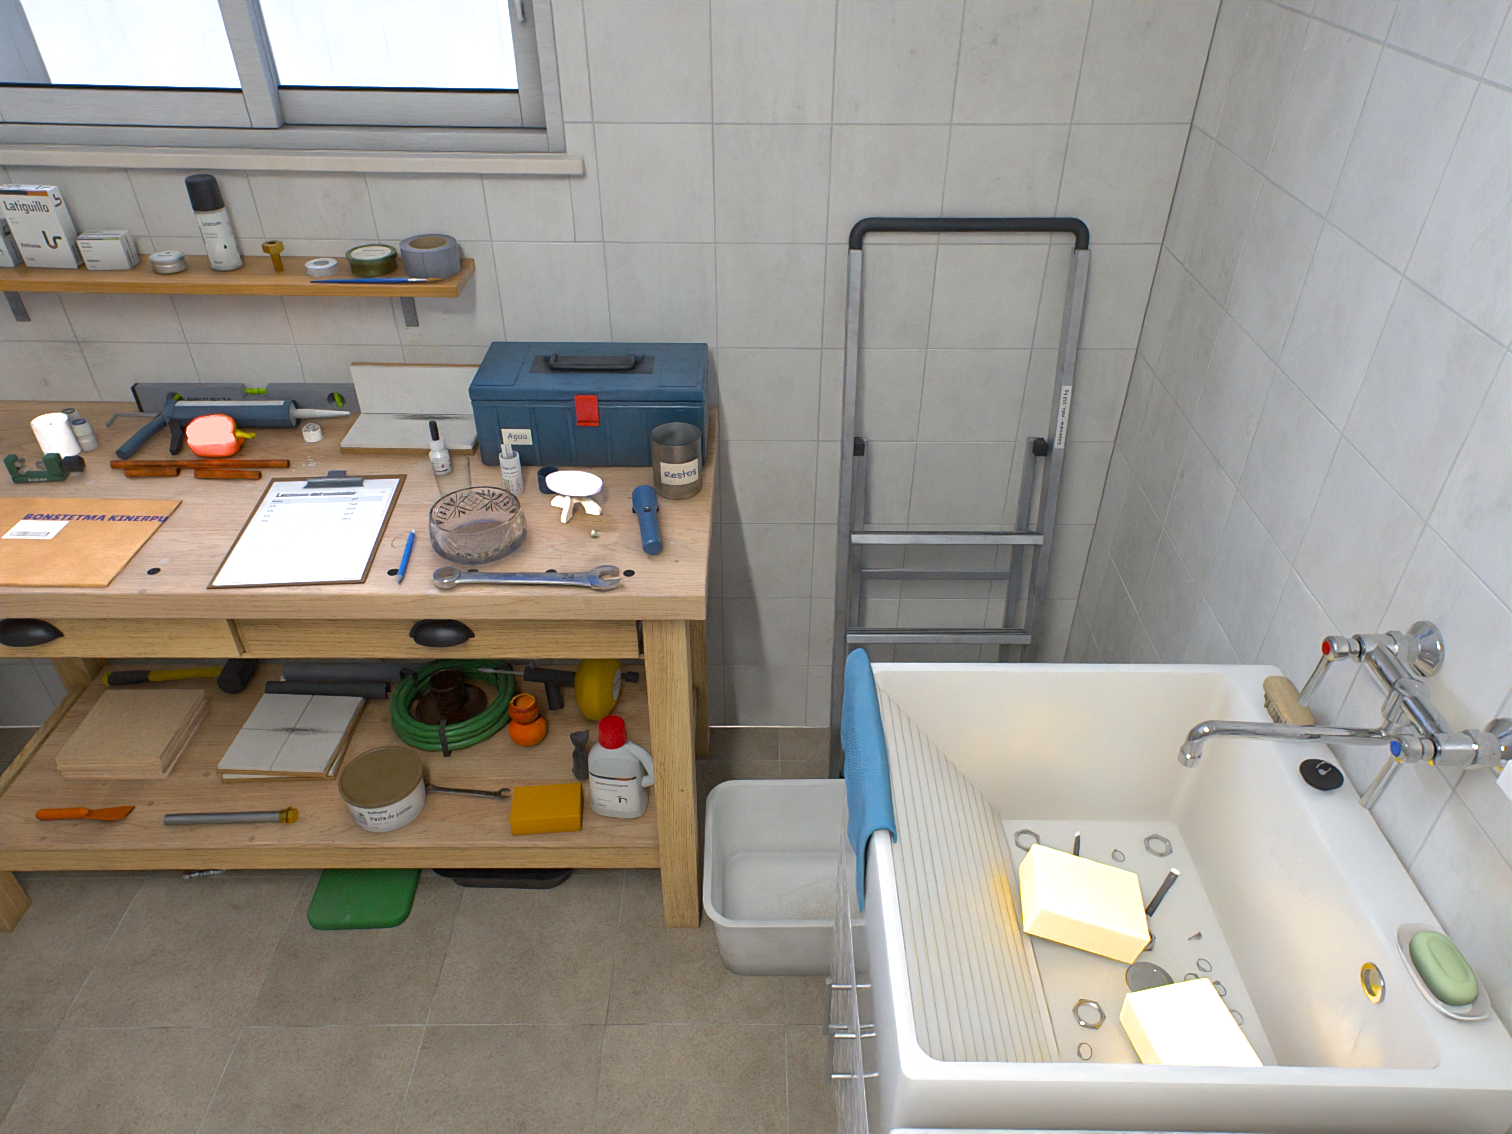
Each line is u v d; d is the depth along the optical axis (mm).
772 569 2305
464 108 1785
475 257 1897
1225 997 1370
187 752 2173
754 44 1694
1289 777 1279
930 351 2003
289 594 1566
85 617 1590
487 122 1798
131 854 2014
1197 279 1734
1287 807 1279
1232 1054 1238
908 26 1679
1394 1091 975
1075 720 1483
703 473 1854
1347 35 1311
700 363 1866
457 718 2241
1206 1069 982
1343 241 1310
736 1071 1883
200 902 2171
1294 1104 989
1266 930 1332
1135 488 2006
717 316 1962
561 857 2025
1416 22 1177
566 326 1974
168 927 2123
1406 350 1183
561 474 1740
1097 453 2134
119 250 1809
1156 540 1900
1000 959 1292
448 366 1937
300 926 2124
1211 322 1680
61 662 2320
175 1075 1880
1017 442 2119
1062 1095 983
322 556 1634
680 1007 1981
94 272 1816
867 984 1251
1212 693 1451
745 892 2186
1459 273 1098
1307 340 1391
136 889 2197
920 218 1839
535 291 1934
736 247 1885
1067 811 1595
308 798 2073
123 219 1861
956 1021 1099
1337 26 1335
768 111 1752
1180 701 1462
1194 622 1736
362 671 2327
